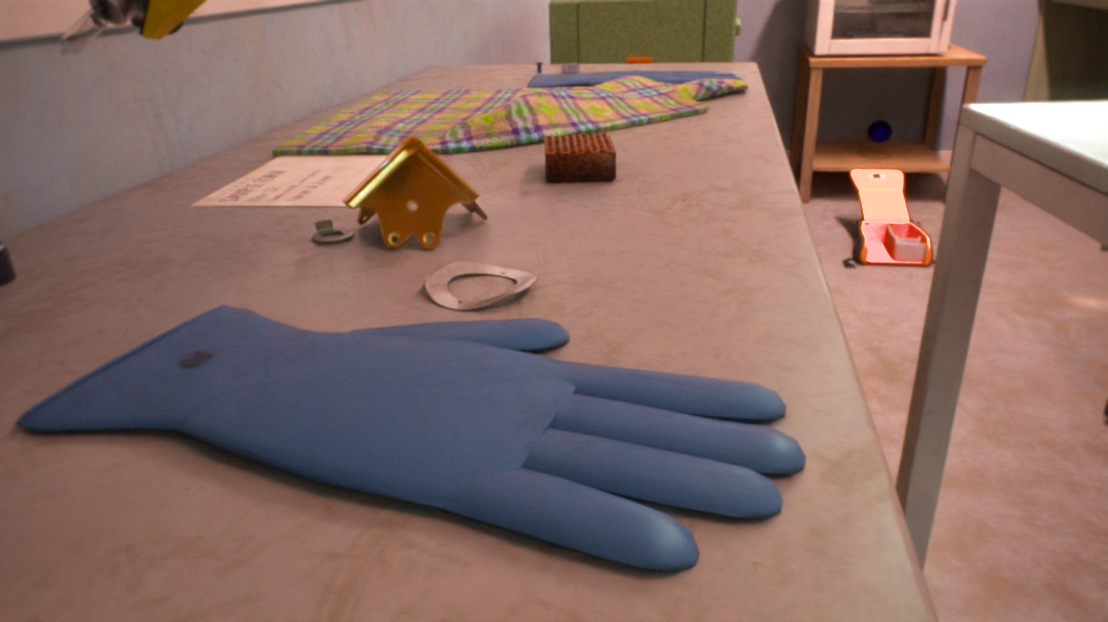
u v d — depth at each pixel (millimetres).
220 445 232
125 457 237
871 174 3076
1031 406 1878
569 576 186
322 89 801
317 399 247
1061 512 1528
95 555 198
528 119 620
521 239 409
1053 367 2045
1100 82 3480
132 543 202
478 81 946
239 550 198
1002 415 1847
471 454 219
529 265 374
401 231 400
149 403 256
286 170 563
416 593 182
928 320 698
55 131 477
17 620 179
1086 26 3405
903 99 3693
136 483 225
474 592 182
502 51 1472
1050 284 2537
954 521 1514
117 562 195
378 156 594
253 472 228
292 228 440
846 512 203
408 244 408
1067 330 2235
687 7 1205
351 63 862
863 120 3764
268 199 494
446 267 360
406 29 1010
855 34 3396
